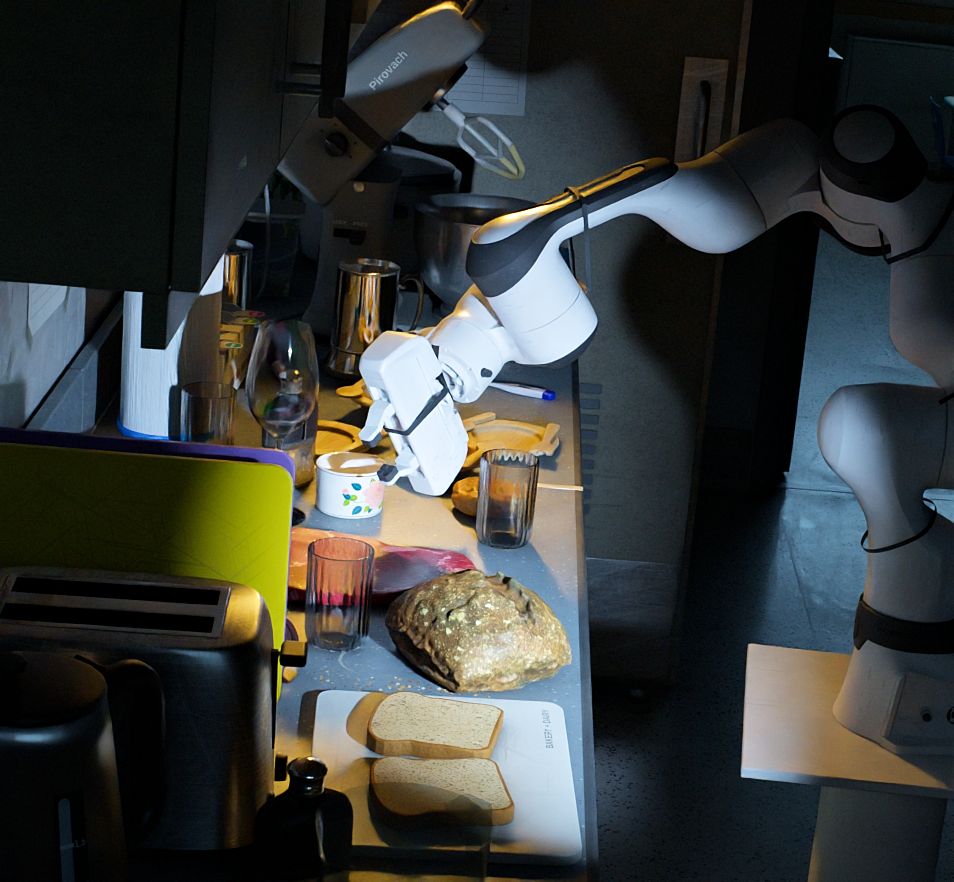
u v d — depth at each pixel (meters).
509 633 2.112
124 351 2.643
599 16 3.972
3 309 2.266
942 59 9.335
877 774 2.341
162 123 1.287
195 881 1.717
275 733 1.987
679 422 4.201
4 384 2.311
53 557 1.963
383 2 3.266
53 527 1.959
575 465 2.800
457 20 3.114
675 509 4.250
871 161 2.430
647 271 4.113
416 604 2.157
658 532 4.261
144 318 1.320
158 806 1.664
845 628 4.770
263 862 1.637
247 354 2.993
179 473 1.963
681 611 4.311
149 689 1.626
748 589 4.930
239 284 3.064
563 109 4.016
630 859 3.687
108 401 2.824
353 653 2.176
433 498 2.628
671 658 4.338
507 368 3.180
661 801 3.903
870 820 2.446
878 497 2.363
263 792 1.757
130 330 2.623
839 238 2.581
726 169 2.500
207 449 2.003
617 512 4.244
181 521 1.969
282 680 2.091
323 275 3.219
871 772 2.344
